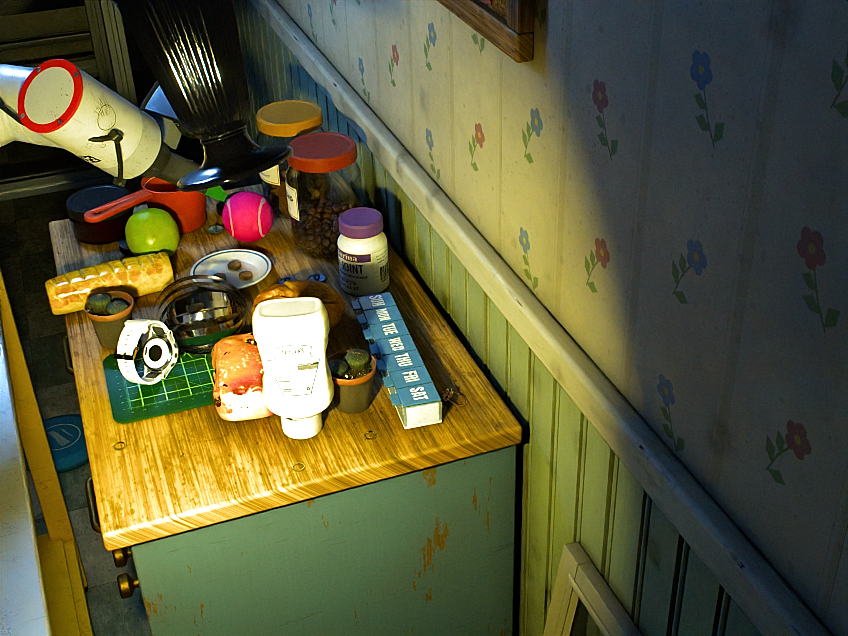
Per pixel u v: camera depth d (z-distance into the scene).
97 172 3.069
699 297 0.784
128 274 1.337
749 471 0.770
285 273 1.399
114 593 2.030
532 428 1.143
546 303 1.054
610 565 1.022
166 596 1.094
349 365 1.141
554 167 0.970
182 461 1.095
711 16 0.697
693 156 0.752
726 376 0.772
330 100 1.607
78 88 1.100
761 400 0.736
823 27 0.600
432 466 1.129
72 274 1.331
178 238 1.423
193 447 1.113
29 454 1.834
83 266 1.430
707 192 0.745
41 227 3.262
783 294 0.687
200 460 1.095
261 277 1.362
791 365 0.695
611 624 1.002
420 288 1.359
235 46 0.878
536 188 1.018
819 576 0.716
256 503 1.054
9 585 0.937
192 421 1.149
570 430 1.043
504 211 1.106
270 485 1.061
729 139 0.707
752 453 0.761
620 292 0.900
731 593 0.784
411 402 1.116
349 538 1.140
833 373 0.657
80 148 1.144
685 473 0.846
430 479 1.138
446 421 1.136
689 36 0.725
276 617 1.162
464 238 1.176
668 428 0.871
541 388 1.090
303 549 1.126
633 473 0.896
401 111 1.363
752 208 0.699
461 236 1.182
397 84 1.355
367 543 1.153
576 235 0.957
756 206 0.695
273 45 1.981
